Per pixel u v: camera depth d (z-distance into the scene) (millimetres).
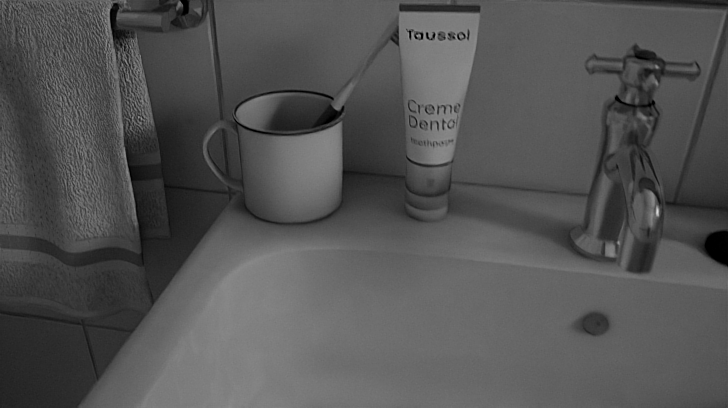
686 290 460
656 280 461
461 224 515
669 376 490
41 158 561
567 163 554
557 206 541
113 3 487
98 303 623
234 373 464
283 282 495
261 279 484
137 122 559
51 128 534
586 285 473
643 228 372
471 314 500
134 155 575
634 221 375
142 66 540
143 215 613
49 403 851
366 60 492
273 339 504
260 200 506
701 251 487
